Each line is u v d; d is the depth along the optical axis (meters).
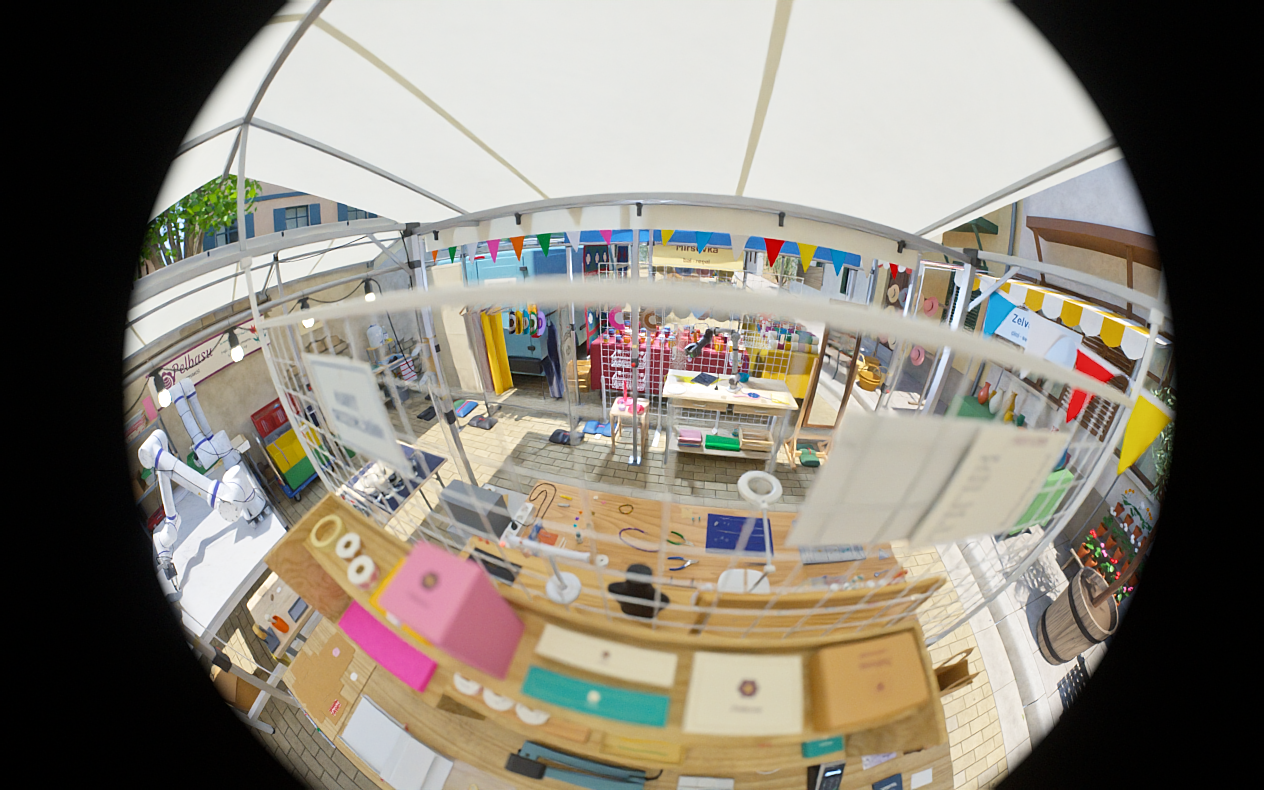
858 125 0.521
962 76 0.181
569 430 3.124
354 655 0.442
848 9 0.186
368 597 0.327
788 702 0.233
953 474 0.241
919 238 0.706
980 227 2.207
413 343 4.080
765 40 0.340
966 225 2.440
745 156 0.844
